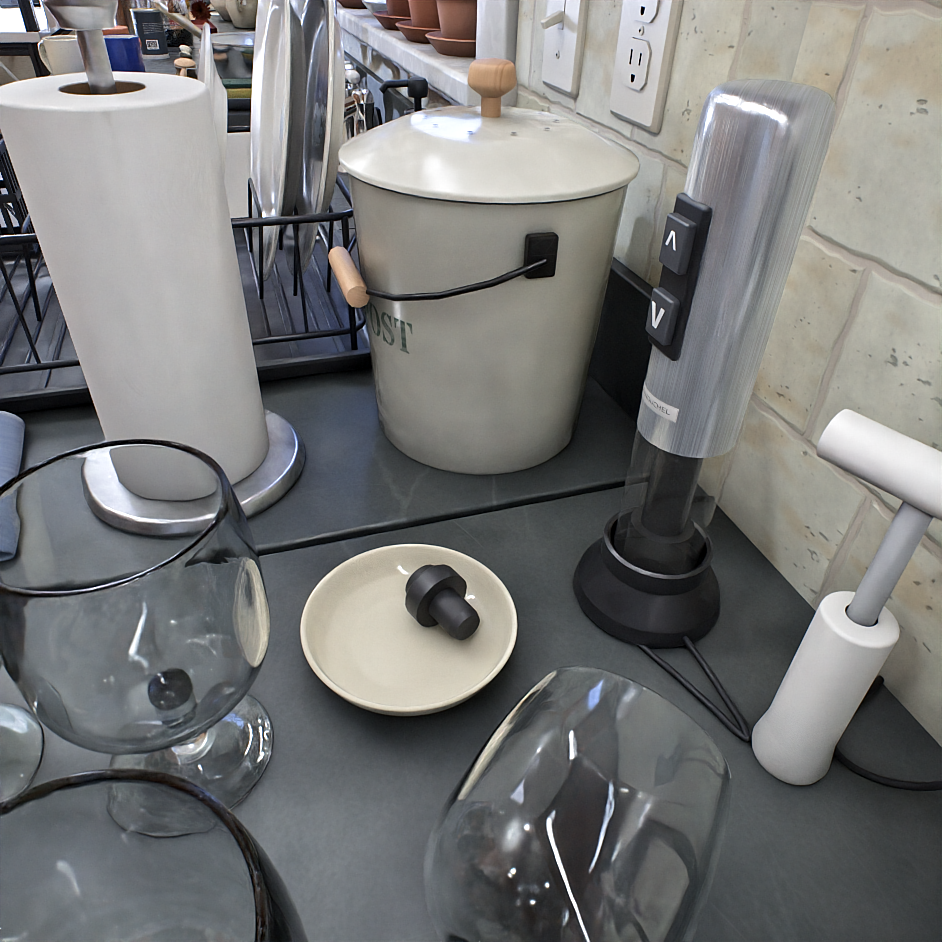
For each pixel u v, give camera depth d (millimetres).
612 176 399
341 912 276
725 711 353
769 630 395
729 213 263
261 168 702
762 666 375
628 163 420
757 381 422
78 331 392
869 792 321
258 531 448
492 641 369
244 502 452
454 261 400
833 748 313
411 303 428
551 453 512
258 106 697
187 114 346
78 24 329
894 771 330
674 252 281
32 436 523
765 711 354
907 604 346
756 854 298
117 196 342
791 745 313
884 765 332
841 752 337
